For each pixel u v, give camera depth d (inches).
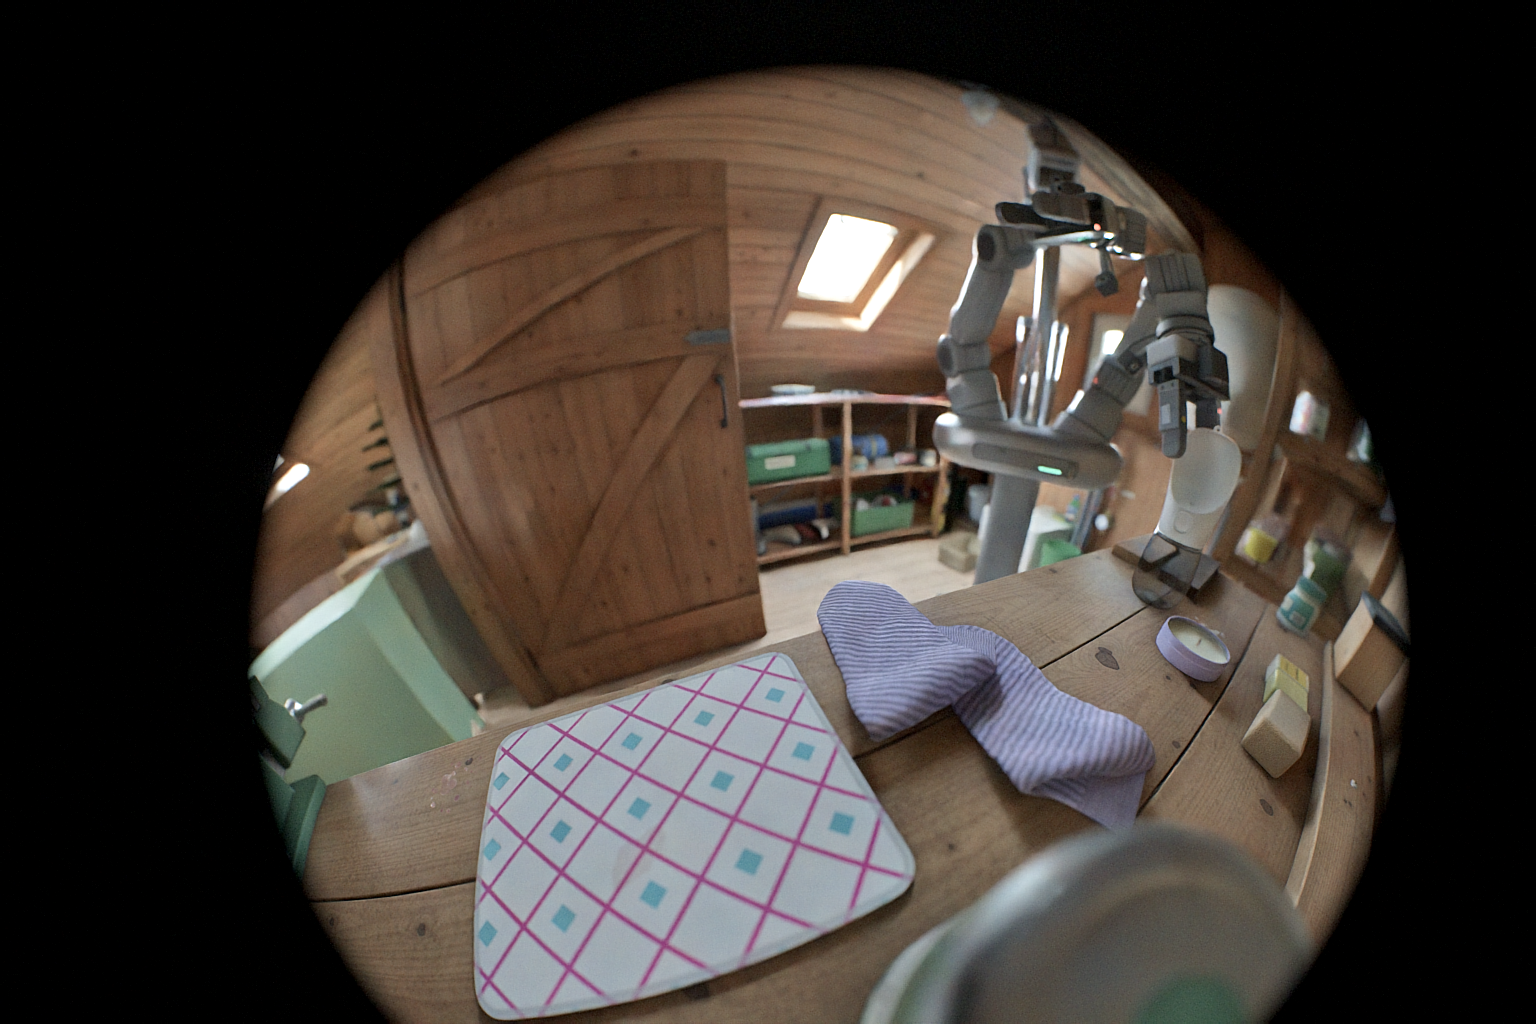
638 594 52.19
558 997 3.75
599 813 6.74
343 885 3.54
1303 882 3.24
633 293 28.68
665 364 35.66
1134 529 70.42
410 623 35.20
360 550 49.15
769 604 76.82
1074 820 6.57
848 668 10.32
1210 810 6.02
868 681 9.62
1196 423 10.13
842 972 4.74
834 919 5.36
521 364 27.18
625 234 23.58
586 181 16.78
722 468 47.12
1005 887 2.40
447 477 29.84
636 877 5.75
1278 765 5.93
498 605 42.01
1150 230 28.73
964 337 25.41
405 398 21.23
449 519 32.31
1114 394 23.44
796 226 36.37
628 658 57.53
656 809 6.94
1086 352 62.45
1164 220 22.62
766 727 8.76
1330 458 11.16
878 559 92.94
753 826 6.76
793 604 76.63
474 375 24.85
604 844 6.20
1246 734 7.18
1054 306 21.86
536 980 3.87
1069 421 26.59
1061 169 11.59
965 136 19.48
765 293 50.91
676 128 15.04
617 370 33.55
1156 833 2.31
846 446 76.31
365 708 24.23
